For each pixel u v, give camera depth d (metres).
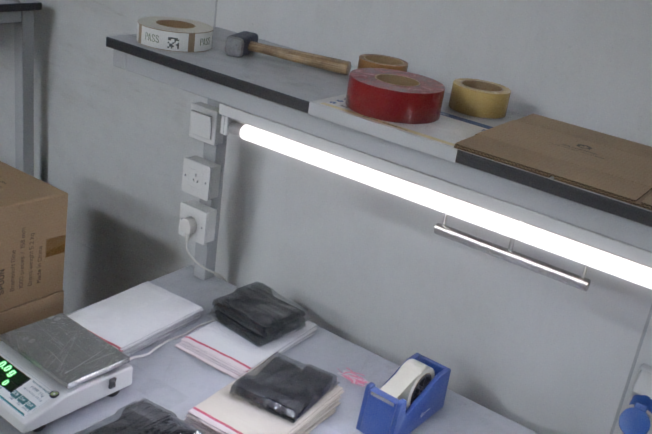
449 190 1.371
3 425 1.554
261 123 1.569
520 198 1.302
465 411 1.802
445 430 1.729
